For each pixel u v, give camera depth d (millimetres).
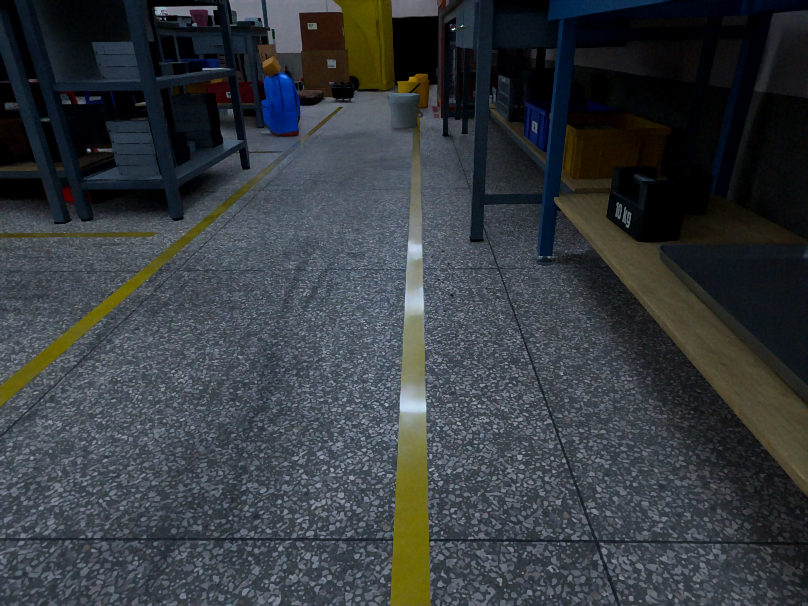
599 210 1437
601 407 1018
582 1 1197
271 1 9432
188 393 1082
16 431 986
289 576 707
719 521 776
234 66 2797
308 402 1048
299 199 2419
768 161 1482
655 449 912
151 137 2112
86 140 2742
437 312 1386
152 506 819
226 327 1332
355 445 933
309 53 6780
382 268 1663
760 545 739
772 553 727
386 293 1497
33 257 1802
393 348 1227
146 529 780
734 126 1476
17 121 2480
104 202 2425
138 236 1981
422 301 1444
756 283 987
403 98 4240
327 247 1843
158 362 1190
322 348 1232
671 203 1169
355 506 811
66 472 888
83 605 677
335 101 6465
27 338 1300
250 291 1525
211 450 929
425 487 841
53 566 728
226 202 2388
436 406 1029
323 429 974
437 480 856
